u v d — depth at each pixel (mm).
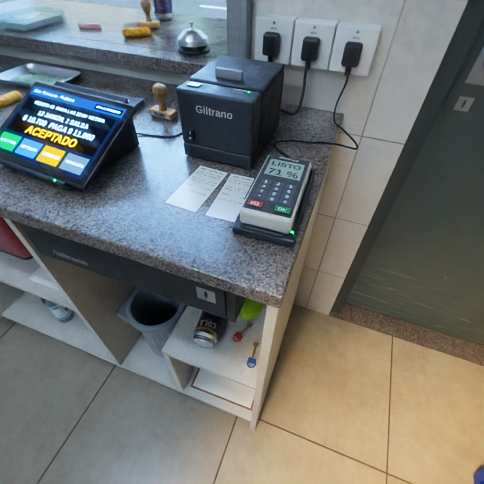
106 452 1009
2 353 1226
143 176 547
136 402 1113
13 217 493
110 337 973
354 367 1214
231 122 508
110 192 514
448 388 1166
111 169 560
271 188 455
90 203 494
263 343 539
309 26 614
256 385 709
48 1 1189
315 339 1291
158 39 861
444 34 580
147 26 929
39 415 1079
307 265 1184
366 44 601
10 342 1258
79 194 509
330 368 1209
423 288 1172
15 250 886
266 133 596
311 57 629
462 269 1047
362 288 1296
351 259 1078
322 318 1359
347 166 838
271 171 485
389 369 1211
